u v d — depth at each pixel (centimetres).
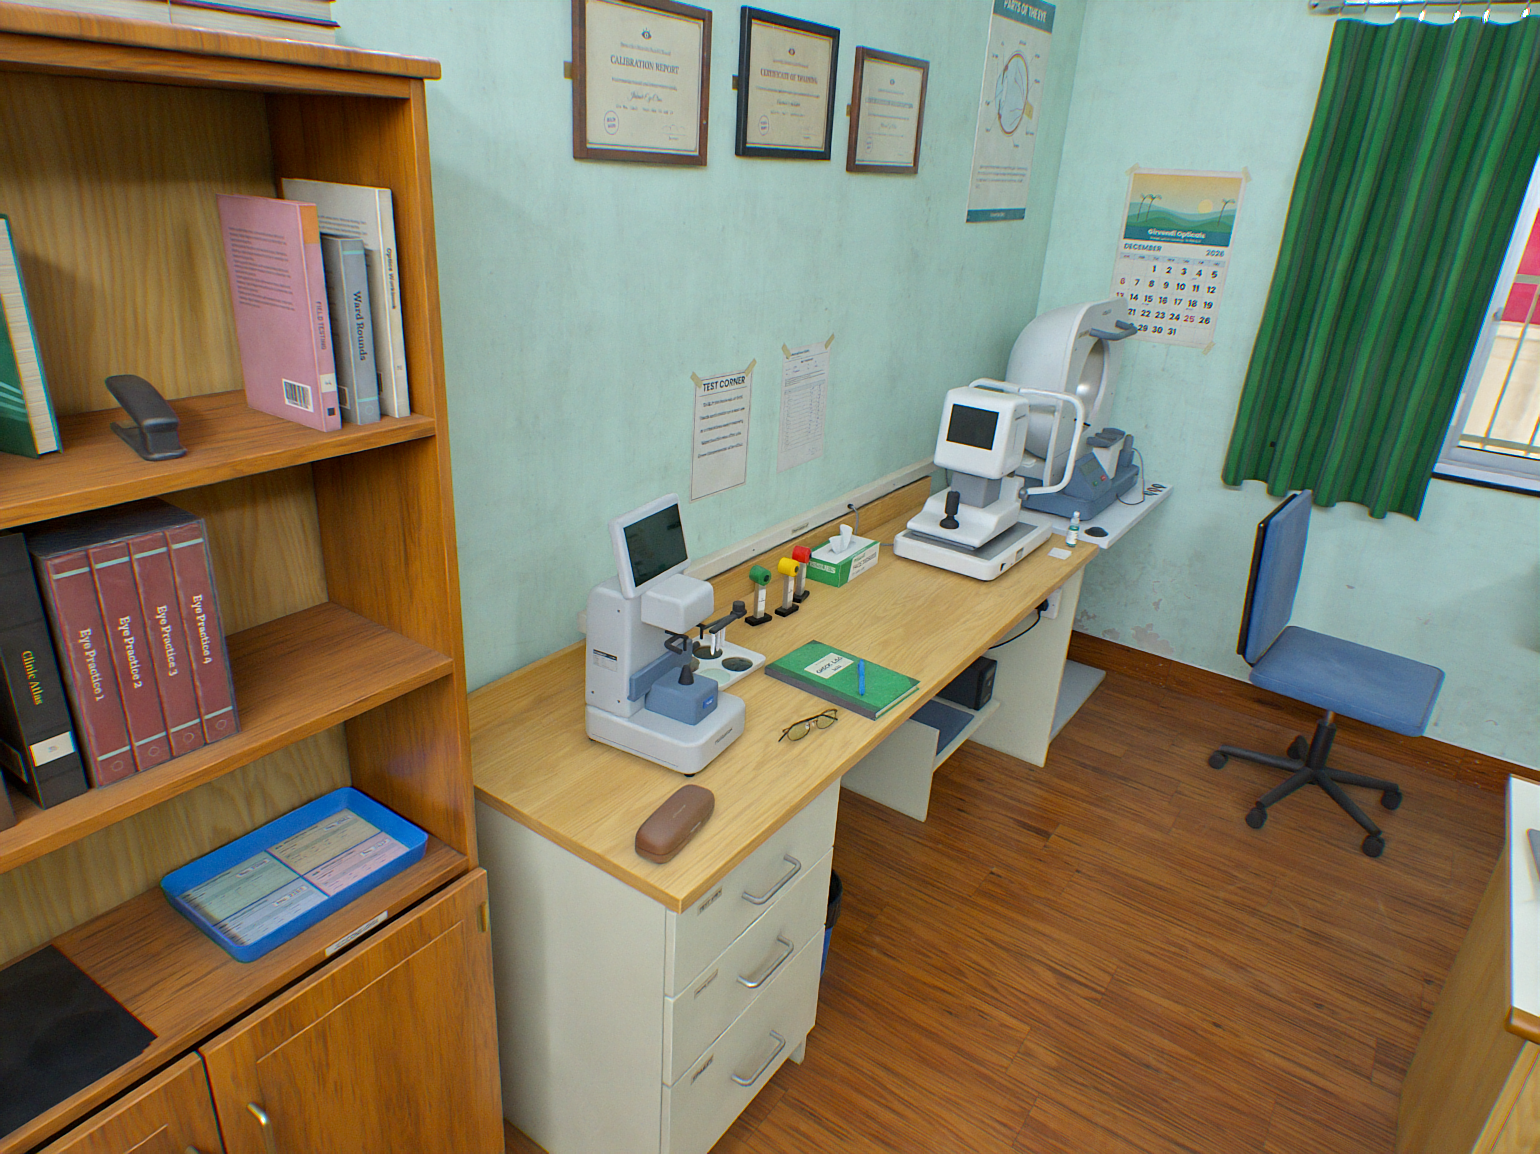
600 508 190.9
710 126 187.1
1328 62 274.2
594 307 175.1
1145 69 312.6
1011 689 312.0
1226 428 330.0
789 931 177.9
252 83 90.7
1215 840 284.5
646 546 162.2
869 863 266.3
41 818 95.9
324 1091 128.6
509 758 169.0
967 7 254.7
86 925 126.2
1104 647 375.7
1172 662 362.3
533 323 164.7
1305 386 299.8
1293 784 295.3
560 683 189.3
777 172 207.9
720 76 185.6
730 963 161.4
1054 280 347.8
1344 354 302.7
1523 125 263.1
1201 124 308.3
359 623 137.5
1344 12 280.3
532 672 182.0
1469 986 177.1
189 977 119.5
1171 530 350.1
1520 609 298.0
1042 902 256.2
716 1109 172.7
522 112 151.5
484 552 169.5
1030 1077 206.6
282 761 144.5
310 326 105.0
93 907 127.3
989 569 249.1
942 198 271.9
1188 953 242.3
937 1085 203.4
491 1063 157.1
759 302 215.2
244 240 107.3
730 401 216.2
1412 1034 223.1
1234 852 280.0
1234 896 262.7
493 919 171.3
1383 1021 226.1
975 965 234.6
